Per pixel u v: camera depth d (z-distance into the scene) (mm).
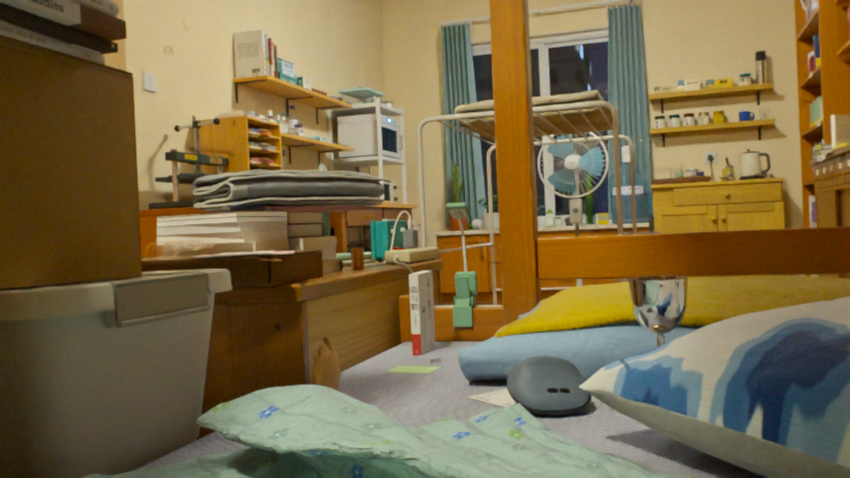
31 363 704
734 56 5636
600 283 4728
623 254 1472
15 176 803
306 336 1223
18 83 813
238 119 3718
